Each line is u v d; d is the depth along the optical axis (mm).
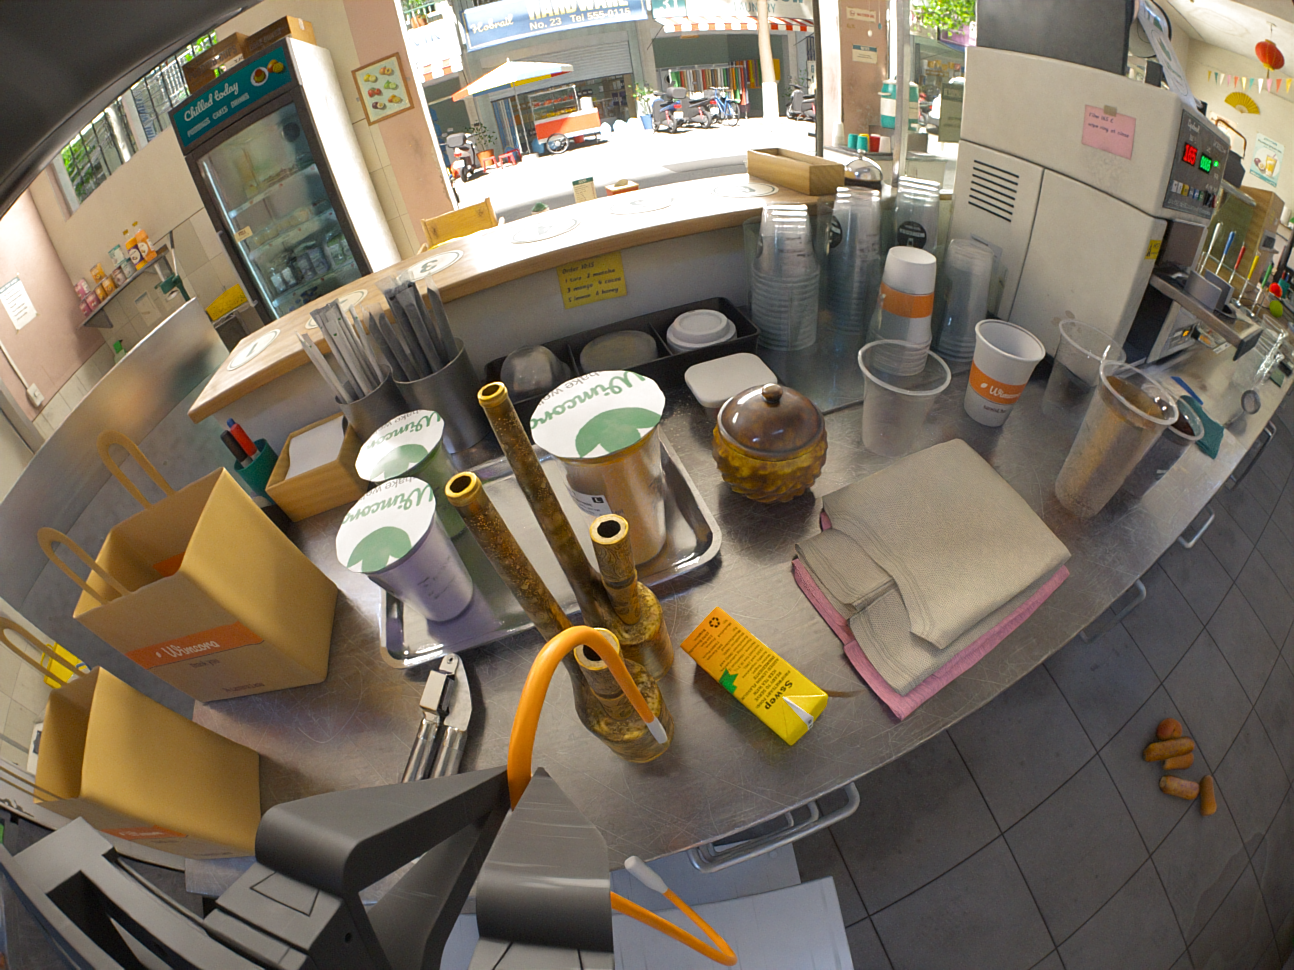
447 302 555
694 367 562
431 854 84
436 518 367
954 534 392
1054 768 877
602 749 333
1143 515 383
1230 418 513
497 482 537
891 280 506
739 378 537
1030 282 531
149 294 1596
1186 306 330
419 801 76
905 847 859
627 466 330
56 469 407
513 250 586
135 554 326
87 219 1053
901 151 611
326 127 1290
